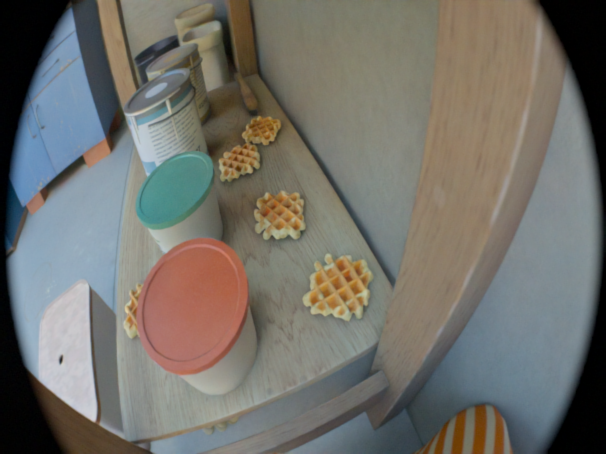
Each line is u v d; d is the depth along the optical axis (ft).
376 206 1.480
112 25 1.986
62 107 3.085
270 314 1.373
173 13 4.375
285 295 1.429
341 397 1.173
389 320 1.026
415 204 0.685
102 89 3.889
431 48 0.742
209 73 3.397
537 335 0.573
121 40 2.156
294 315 1.361
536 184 0.512
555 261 0.484
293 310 1.377
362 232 1.751
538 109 0.301
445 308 0.656
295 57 1.960
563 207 0.430
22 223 3.498
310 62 1.734
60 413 0.518
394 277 1.489
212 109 2.713
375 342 1.244
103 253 2.804
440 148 0.533
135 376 1.180
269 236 1.626
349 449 1.610
